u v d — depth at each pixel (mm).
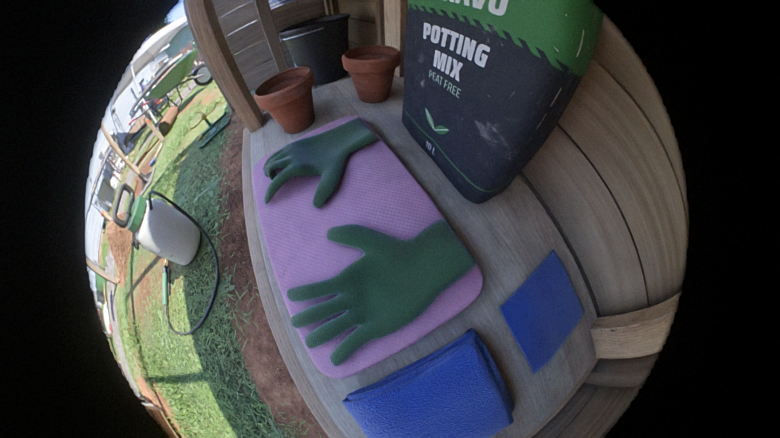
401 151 341
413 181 280
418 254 229
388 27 352
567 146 207
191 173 623
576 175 212
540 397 159
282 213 264
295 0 255
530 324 206
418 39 179
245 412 272
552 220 299
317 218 260
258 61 678
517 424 145
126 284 361
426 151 326
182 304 383
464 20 109
